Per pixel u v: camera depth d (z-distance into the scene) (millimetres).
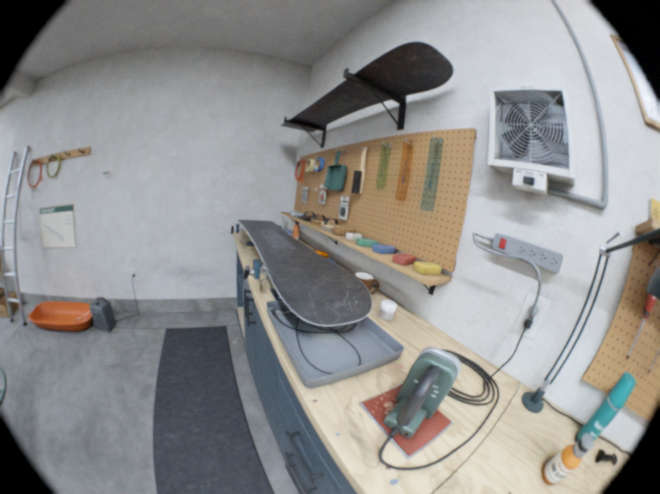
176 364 1277
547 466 110
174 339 1527
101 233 1325
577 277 306
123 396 798
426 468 233
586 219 277
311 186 1682
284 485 654
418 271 690
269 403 881
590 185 250
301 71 1765
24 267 683
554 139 298
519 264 477
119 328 1365
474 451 245
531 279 440
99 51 546
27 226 669
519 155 423
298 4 829
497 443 244
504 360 485
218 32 1057
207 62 1322
